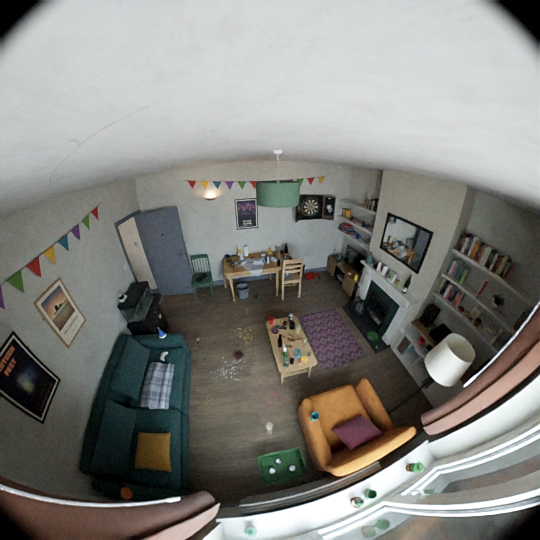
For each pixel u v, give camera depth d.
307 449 1.519
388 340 2.606
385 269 2.584
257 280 4.467
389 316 2.637
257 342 2.917
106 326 1.768
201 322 3.289
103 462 0.709
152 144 0.569
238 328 3.178
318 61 0.145
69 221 1.236
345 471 0.798
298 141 0.871
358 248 3.831
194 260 3.876
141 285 2.466
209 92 0.239
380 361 2.434
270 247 4.114
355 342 2.798
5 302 0.481
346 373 2.345
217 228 3.617
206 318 3.381
